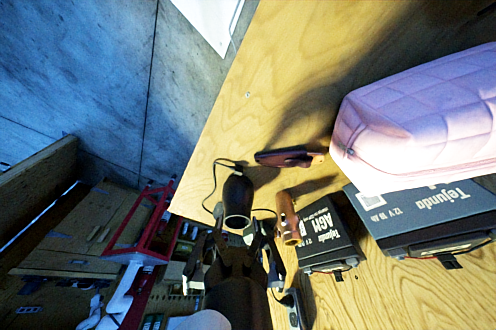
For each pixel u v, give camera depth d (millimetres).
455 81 123
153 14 718
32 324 1080
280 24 140
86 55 827
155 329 1485
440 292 240
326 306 369
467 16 140
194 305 1896
